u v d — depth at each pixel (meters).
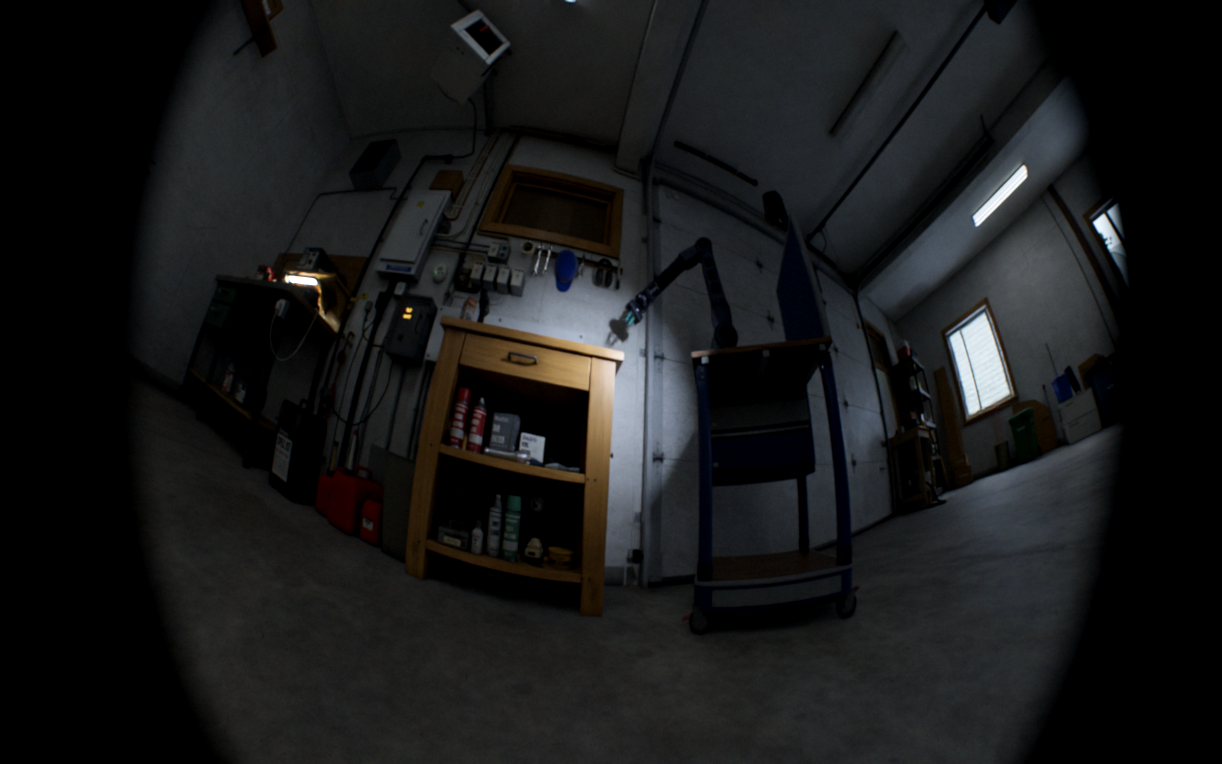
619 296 1.933
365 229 1.519
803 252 1.004
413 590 0.620
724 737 0.276
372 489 0.923
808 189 2.443
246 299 0.632
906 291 3.121
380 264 1.392
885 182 1.929
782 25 1.235
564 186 2.203
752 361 1.028
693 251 1.602
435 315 1.510
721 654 0.576
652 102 1.842
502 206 1.983
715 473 1.147
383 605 0.442
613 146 2.412
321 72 0.908
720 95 1.908
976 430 1.799
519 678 0.423
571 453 1.399
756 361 1.025
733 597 0.716
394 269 1.416
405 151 1.874
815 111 1.724
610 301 1.899
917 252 2.423
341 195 1.522
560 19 1.460
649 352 1.746
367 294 1.389
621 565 1.387
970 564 0.323
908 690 0.162
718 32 1.454
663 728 0.322
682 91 1.948
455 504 1.118
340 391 1.153
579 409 1.395
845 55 1.177
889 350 3.338
